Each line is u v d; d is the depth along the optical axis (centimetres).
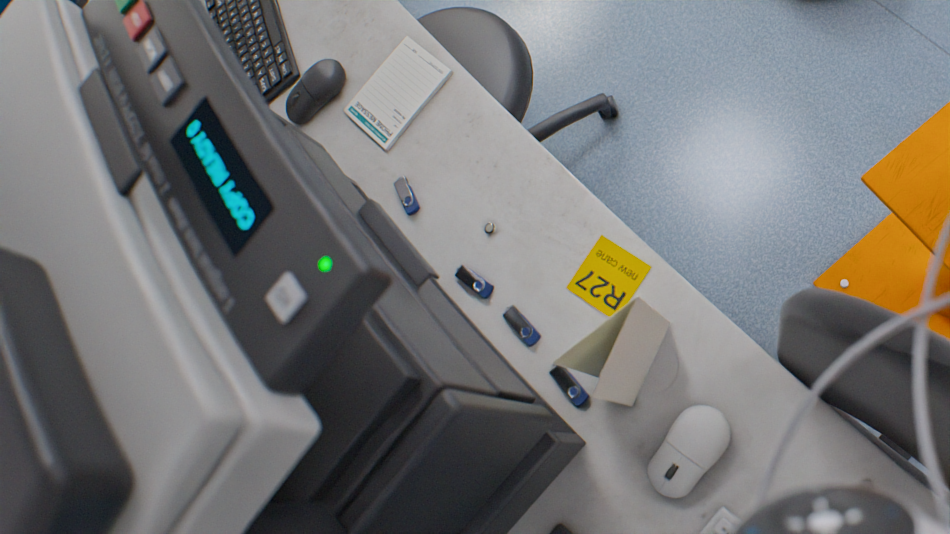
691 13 178.8
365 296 33.5
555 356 78.7
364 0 91.6
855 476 76.6
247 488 29.7
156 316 26.4
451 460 50.7
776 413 78.2
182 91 35.1
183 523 26.3
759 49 176.5
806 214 164.7
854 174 168.0
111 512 22.0
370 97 86.3
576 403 76.4
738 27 178.1
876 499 26.5
